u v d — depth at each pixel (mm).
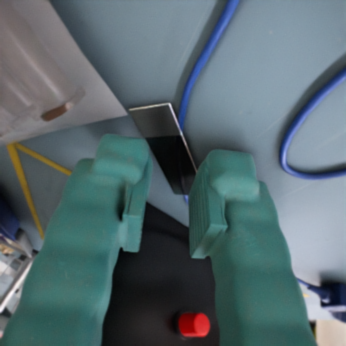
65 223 89
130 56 105
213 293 199
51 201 305
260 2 74
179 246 204
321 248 171
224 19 78
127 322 153
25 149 214
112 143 107
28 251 655
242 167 109
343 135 99
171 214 213
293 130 101
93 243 87
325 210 138
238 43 86
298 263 201
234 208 106
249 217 104
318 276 207
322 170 117
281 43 81
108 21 96
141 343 152
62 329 68
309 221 151
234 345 80
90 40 106
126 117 137
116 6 90
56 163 214
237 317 82
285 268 91
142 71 109
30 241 646
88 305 74
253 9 76
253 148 122
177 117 123
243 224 101
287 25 76
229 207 108
